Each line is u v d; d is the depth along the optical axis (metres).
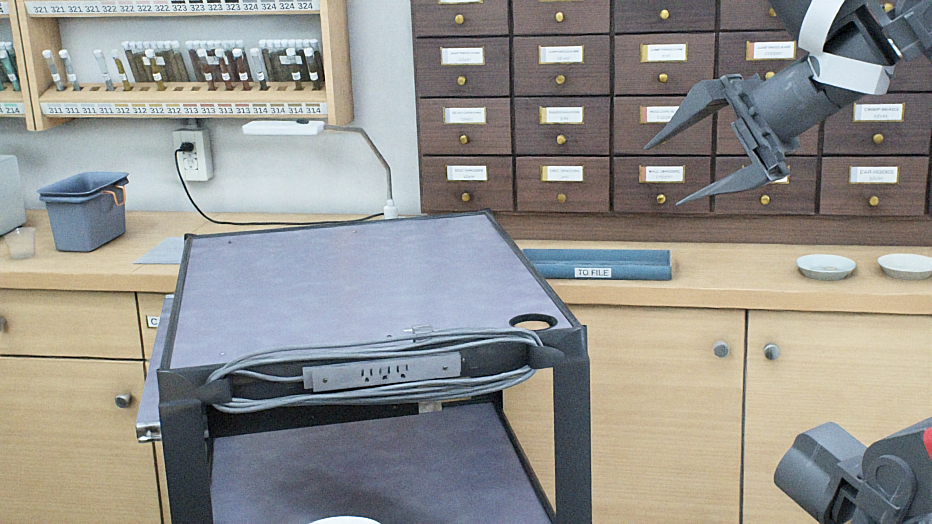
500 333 1.513
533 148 2.434
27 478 2.613
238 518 1.875
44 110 2.724
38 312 2.485
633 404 2.284
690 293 2.179
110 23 2.764
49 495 2.615
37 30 2.702
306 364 1.486
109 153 2.881
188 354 1.526
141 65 2.703
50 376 2.524
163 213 2.872
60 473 2.592
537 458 2.358
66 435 2.560
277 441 2.139
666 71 2.336
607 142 2.400
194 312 1.686
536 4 2.346
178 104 2.650
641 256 2.325
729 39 2.295
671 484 2.318
